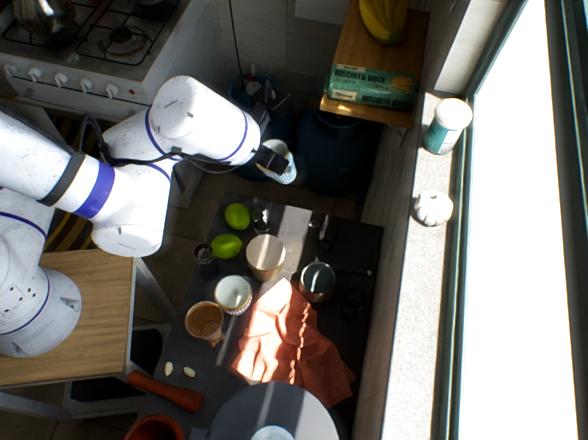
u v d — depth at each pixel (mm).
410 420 516
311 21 1727
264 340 872
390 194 1092
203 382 862
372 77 928
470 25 676
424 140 721
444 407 508
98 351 940
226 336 909
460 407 484
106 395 1421
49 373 913
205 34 1726
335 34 1752
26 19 1303
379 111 948
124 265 1041
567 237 329
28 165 542
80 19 1448
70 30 1419
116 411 1482
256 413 494
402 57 1038
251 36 1858
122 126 714
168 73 1483
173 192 1866
